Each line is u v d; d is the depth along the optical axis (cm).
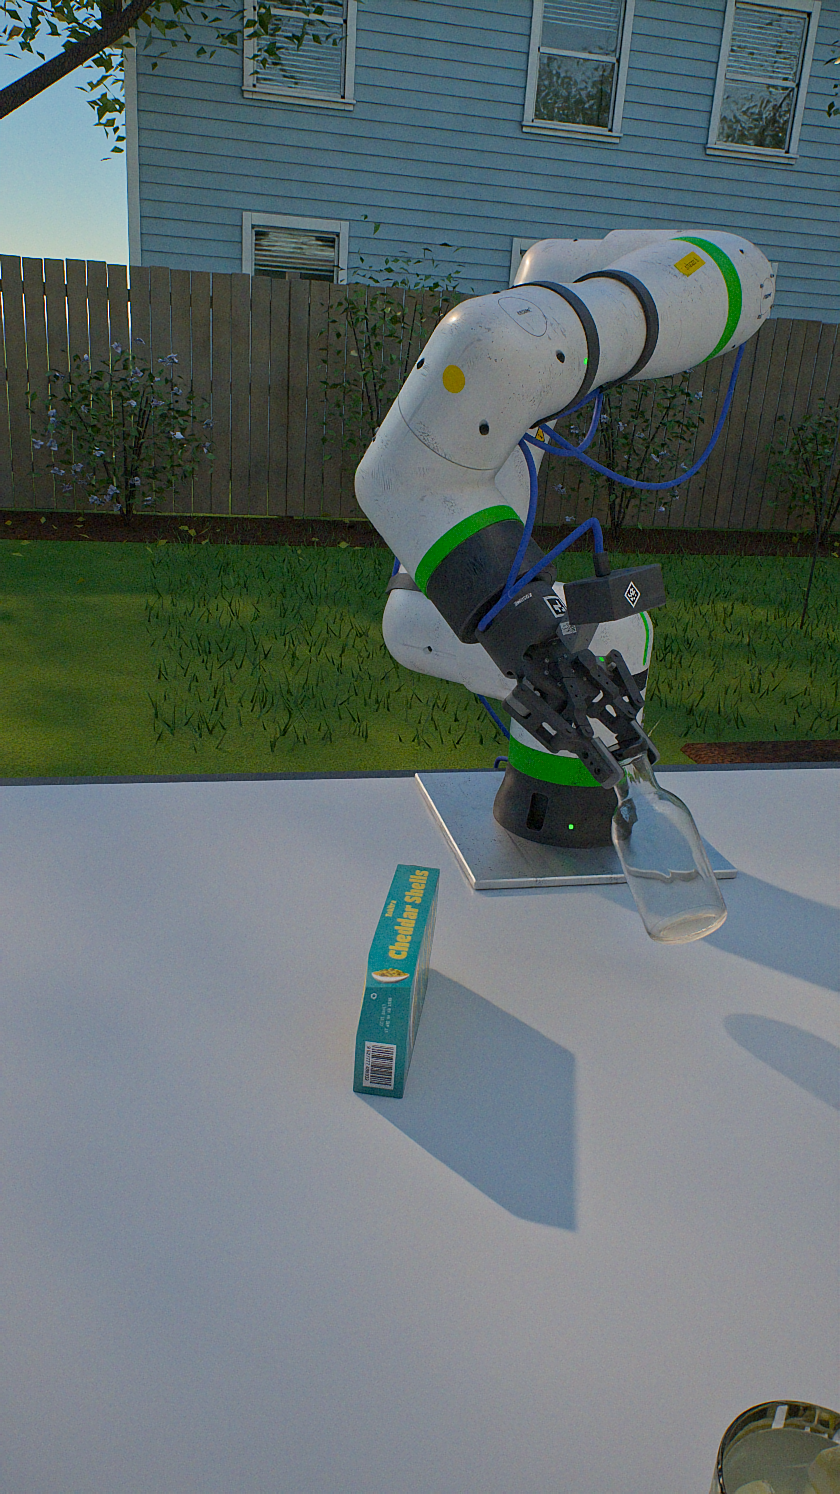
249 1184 67.0
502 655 89.2
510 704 86.0
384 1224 64.7
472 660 114.0
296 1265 61.4
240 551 720.6
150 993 85.3
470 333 81.1
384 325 849.6
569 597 83.2
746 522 982.2
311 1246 62.8
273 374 842.2
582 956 94.8
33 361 799.4
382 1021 73.5
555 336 84.7
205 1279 60.1
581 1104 76.2
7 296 780.8
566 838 112.5
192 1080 75.8
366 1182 67.8
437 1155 70.4
